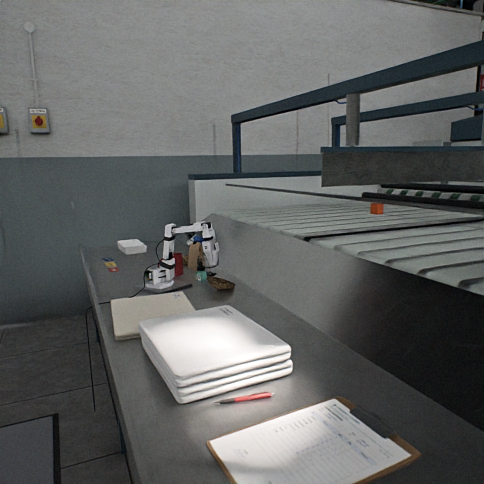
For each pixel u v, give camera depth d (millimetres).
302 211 2884
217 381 947
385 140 4222
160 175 3387
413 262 1395
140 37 3163
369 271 1439
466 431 811
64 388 2203
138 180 3325
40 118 2905
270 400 930
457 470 710
